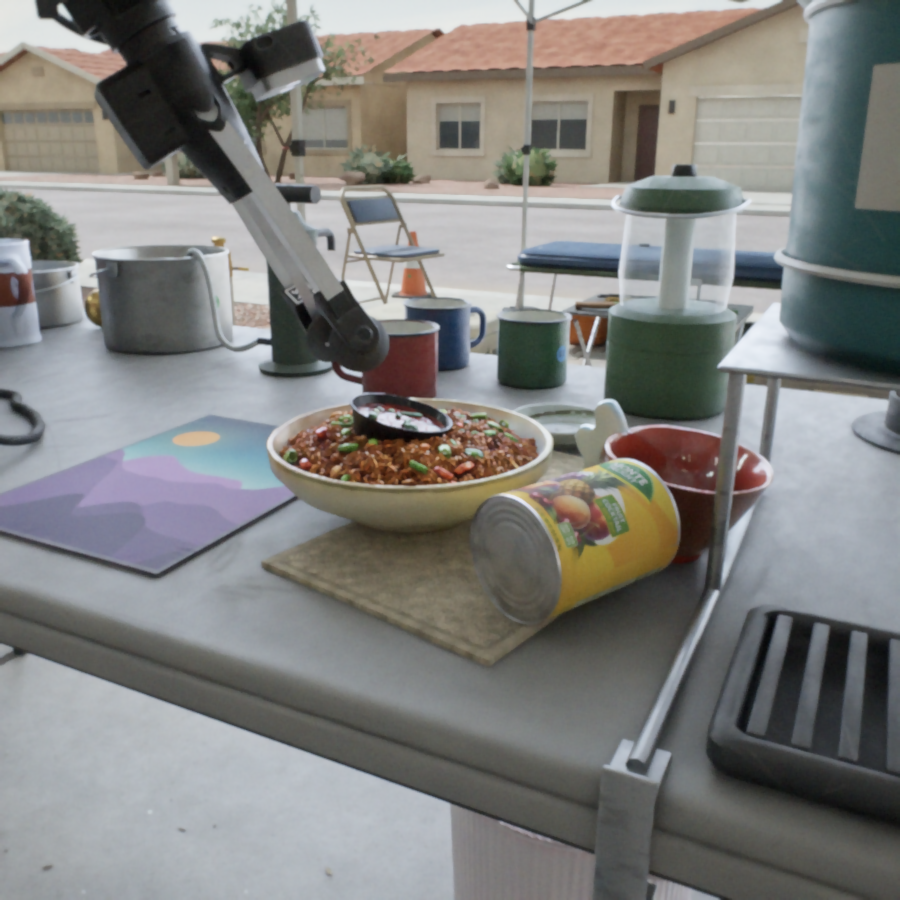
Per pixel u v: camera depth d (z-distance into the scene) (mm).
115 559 581
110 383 1025
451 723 423
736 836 364
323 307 555
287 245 568
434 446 605
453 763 422
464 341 1096
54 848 1317
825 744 402
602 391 1006
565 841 423
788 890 357
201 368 1098
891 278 448
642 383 896
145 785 1449
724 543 523
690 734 416
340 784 1454
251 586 553
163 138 525
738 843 364
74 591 545
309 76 558
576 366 1122
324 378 1054
